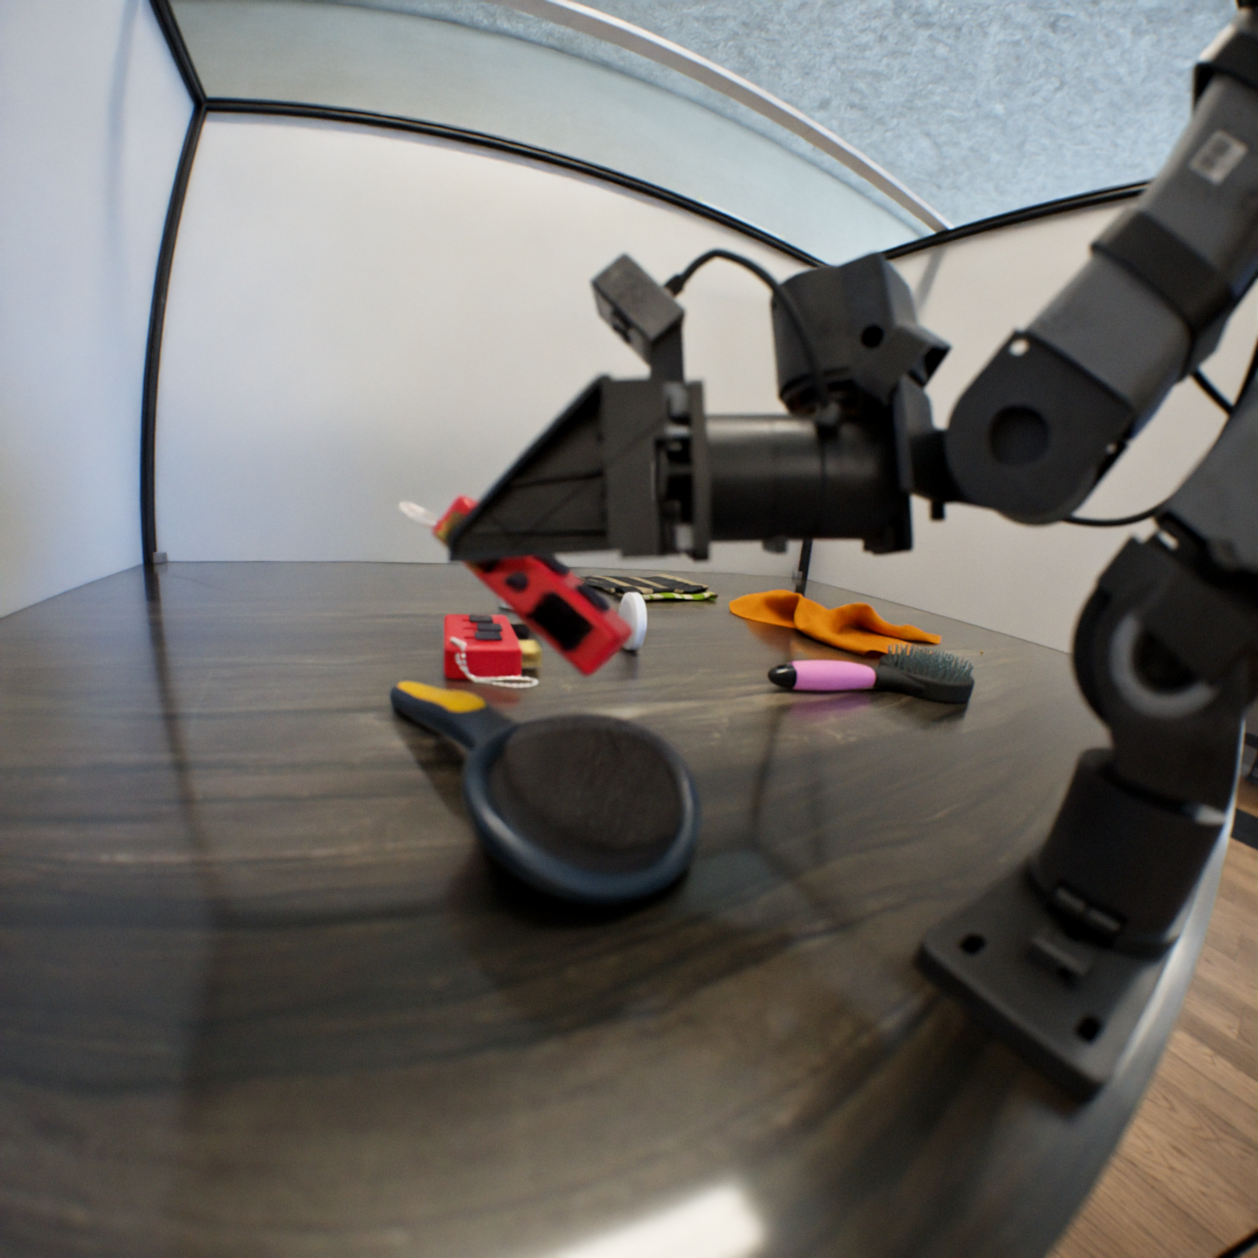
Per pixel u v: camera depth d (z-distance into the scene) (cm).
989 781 26.7
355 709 28.9
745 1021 12.0
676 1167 7.9
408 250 73.7
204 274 60.0
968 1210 6.1
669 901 16.9
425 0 89.9
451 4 92.9
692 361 102.4
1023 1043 9.8
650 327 20.5
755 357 108.7
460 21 100.4
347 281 71.0
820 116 134.2
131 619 38.7
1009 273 72.2
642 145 137.7
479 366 85.0
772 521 21.9
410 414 82.3
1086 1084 7.9
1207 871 16.0
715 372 105.4
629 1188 7.4
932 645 64.6
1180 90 60.5
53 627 32.9
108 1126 5.4
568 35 108.9
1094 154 103.0
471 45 106.0
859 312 19.5
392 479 83.9
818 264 107.2
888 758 29.5
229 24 74.2
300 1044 9.3
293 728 25.3
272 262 64.5
